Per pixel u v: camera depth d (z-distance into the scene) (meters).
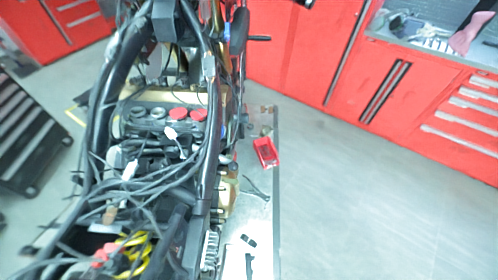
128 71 0.621
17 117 1.634
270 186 1.216
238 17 0.772
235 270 0.974
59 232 0.395
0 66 1.530
